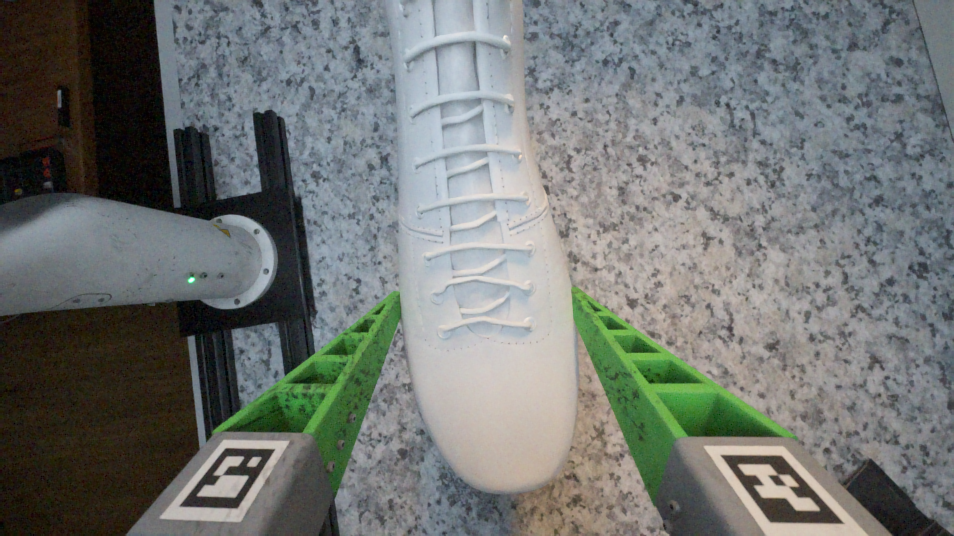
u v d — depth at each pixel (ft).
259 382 1.454
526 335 0.454
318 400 0.307
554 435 0.441
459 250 0.415
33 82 1.982
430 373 0.476
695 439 0.233
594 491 1.337
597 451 1.345
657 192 1.393
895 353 1.295
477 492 1.366
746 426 0.257
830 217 1.342
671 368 0.325
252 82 1.543
